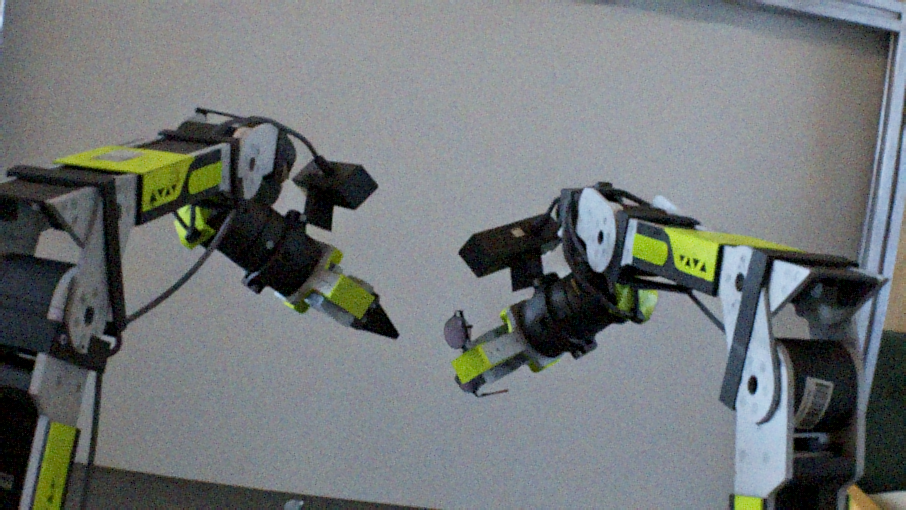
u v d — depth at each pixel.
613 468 1.337
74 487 1.221
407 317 1.292
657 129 1.269
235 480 1.316
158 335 1.280
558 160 1.269
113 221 0.580
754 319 0.581
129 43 1.220
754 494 0.571
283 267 0.842
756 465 0.573
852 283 0.568
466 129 1.258
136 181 0.615
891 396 2.434
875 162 1.275
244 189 0.780
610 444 1.331
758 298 0.578
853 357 0.575
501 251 0.863
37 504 0.534
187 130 0.776
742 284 0.608
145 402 1.293
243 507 1.251
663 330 1.310
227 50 1.228
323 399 1.303
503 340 0.866
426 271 1.283
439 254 1.281
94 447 0.584
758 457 0.572
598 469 1.336
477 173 1.267
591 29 1.245
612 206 0.789
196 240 0.807
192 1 1.216
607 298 0.831
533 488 1.336
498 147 1.263
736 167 1.281
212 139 0.753
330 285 0.811
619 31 1.247
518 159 1.267
